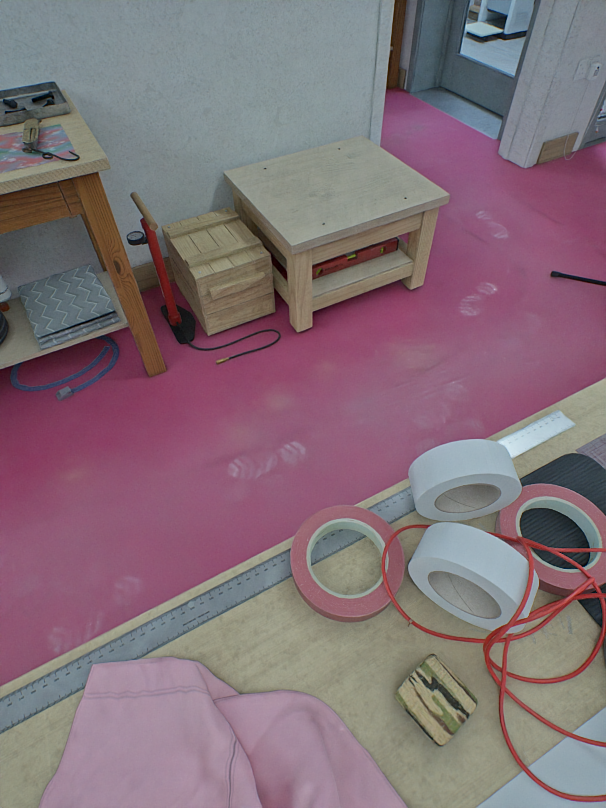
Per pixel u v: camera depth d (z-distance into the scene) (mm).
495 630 409
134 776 390
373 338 1949
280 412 1721
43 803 381
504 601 400
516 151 2813
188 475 1566
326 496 1507
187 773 391
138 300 1591
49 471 1589
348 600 465
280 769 387
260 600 486
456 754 404
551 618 466
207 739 392
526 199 2594
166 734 409
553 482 559
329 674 443
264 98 1874
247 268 1818
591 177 2723
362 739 412
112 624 1285
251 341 1954
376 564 506
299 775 367
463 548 410
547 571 475
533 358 1858
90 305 1690
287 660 451
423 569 443
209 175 1976
